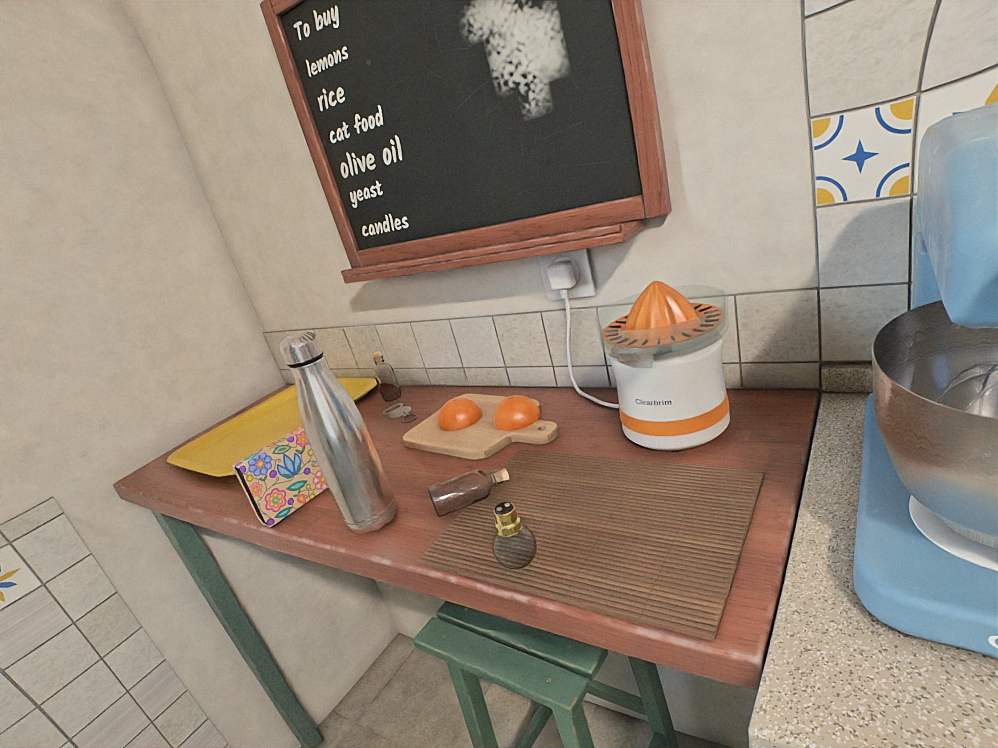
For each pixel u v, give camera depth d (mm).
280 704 1371
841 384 710
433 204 916
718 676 442
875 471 499
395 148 904
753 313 738
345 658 1606
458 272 970
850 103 577
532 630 854
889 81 553
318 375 626
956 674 363
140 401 1143
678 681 1180
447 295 1008
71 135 1021
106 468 1089
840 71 569
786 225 674
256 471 753
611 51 673
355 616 1634
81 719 1050
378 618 1709
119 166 1090
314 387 624
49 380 1003
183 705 1208
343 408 640
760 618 445
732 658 425
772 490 582
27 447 977
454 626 903
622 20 641
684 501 595
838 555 480
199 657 1249
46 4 1010
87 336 1056
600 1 651
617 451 726
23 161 968
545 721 1185
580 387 940
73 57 1028
